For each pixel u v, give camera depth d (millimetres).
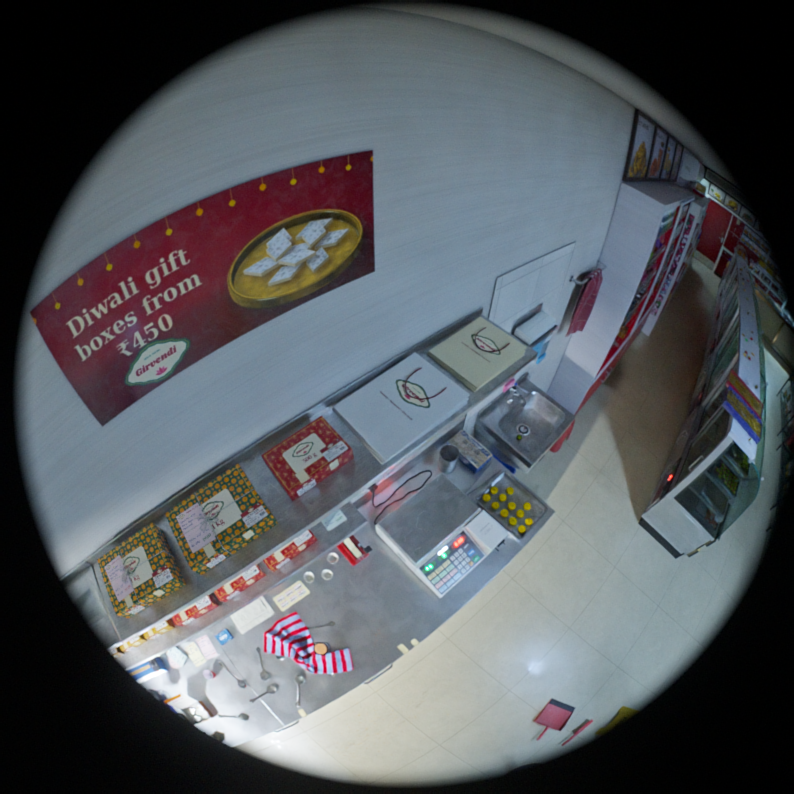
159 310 495
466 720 1459
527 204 1051
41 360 335
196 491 804
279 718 883
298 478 801
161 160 335
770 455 2619
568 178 1113
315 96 427
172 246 446
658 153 1663
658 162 1765
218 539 678
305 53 345
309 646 1123
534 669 1680
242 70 308
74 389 418
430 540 1360
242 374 727
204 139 363
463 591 1327
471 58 518
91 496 543
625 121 1110
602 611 1901
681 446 2372
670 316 4265
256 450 890
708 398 2407
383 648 1158
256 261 586
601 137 1072
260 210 523
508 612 1977
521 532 1482
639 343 3765
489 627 1914
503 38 496
